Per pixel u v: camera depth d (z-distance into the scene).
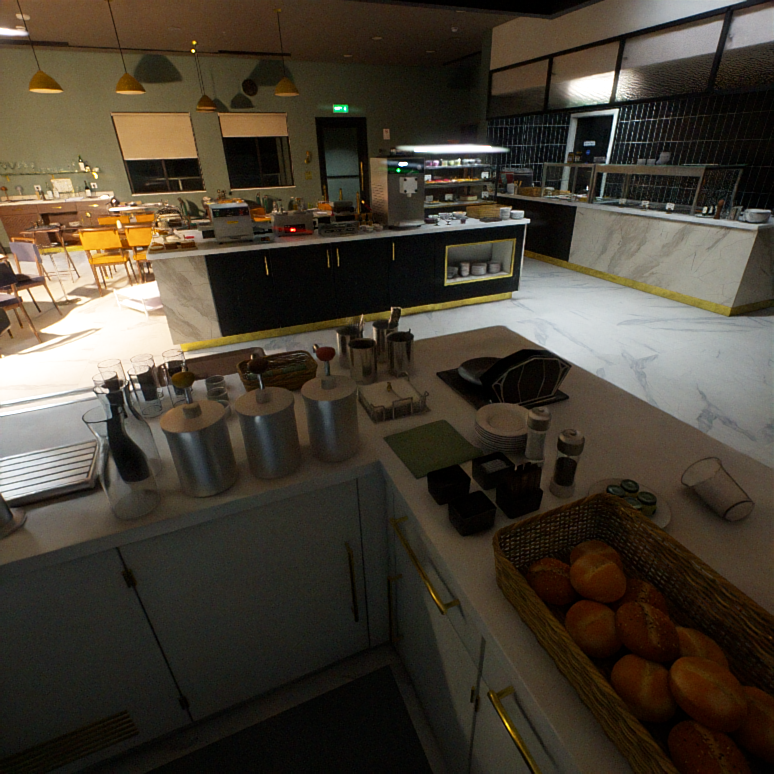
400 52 8.544
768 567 0.840
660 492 1.027
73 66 7.841
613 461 1.131
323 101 9.561
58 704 1.115
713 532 0.918
